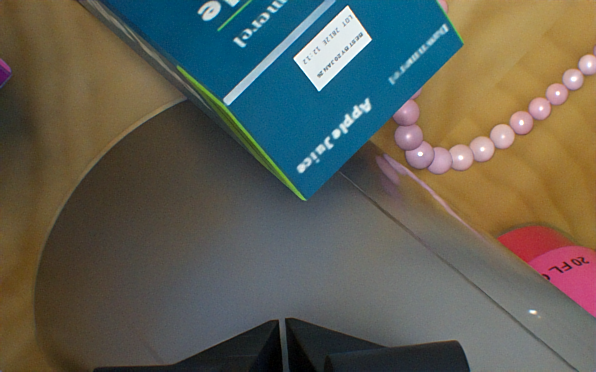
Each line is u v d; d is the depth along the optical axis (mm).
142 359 383
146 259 392
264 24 292
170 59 301
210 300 372
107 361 396
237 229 382
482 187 525
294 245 372
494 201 532
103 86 414
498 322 344
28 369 449
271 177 394
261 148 296
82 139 419
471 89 497
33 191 418
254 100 289
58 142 415
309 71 292
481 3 480
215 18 300
